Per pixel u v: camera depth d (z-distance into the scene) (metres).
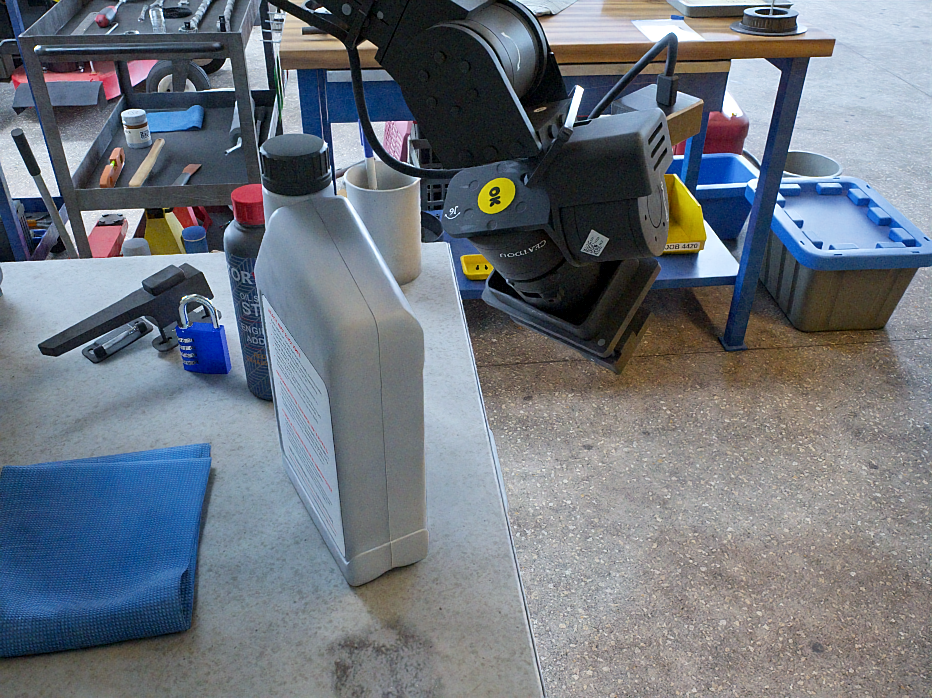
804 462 2.003
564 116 0.463
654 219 0.461
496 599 0.558
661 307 2.557
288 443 0.610
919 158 3.539
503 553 0.591
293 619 0.543
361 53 1.765
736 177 2.959
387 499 0.531
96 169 2.183
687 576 1.720
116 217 2.707
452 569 0.578
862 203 2.567
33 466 0.641
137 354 0.778
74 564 0.570
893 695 1.508
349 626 0.540
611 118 0.461
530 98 0.502
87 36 1.782
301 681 0.507
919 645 1.594
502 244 0.473
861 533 1.822
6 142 3.547
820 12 5.544
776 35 1.875
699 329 2.461
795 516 1.860
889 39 5.033
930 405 2.186
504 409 2.150
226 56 1.839
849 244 2.312
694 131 0.548
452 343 0.799
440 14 0.437
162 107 2.547
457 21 0.430
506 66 0.433
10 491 0.623
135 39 1.797
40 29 1.877
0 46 3.571
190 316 0.808
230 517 0.615
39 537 0.589
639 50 1.833
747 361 2.334
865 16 5.474
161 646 0.526
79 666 0.514
